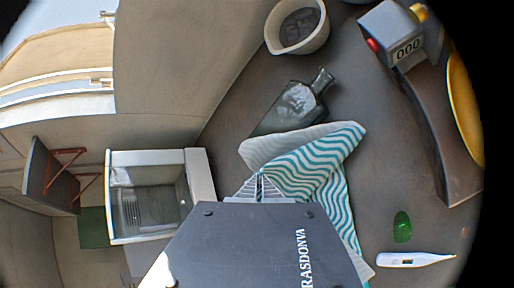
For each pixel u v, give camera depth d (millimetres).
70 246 1192
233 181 395
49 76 194
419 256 55
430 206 60
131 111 358
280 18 177
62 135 296
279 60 237
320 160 157
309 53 172
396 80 76
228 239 74
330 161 153
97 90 312
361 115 138
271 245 66
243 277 51
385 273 94
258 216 91
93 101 311
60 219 1239
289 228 76
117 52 193
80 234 971
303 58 194
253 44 270
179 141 589
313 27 144
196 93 380
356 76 131
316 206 92
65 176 436
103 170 601
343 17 111
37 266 510
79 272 1108
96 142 408
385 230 110
